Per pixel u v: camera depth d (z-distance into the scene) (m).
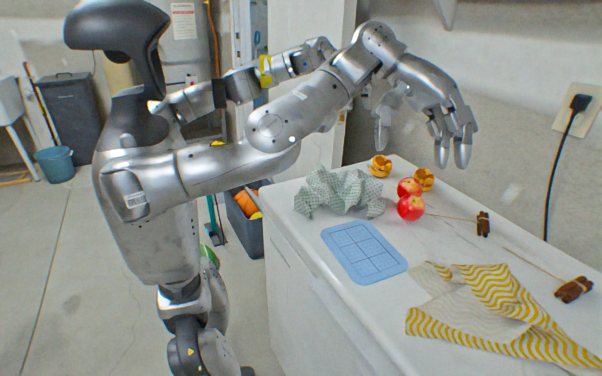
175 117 0.578
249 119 0.342
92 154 2.680
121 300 1.426
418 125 1.014
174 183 0.324
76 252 1.697
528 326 0.423
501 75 0.718
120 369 1.127
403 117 1.066
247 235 1.654
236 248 1.815
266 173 0.345
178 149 0.336
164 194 0.327
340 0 0.864
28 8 2.260
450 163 0.931
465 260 0.599
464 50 0.791
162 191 0.325
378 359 0.435
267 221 0.838
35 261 1.611
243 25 2.434
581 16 0.552
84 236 1.828
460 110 0.348
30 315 1.311
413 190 0.743
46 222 1.928
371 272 0.568
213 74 3.313
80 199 2.194
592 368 0.383
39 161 2.242
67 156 2.350
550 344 0.415
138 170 0.317
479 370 0.397
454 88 0.350
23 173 2.471
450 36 0.817
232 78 0.563
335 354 0.634
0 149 2.591
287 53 0.560
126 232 0.424
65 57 2.530
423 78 0.349
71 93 2.359
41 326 1.266
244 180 0.344
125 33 0.337
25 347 1.180
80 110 2.456
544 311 0.473
